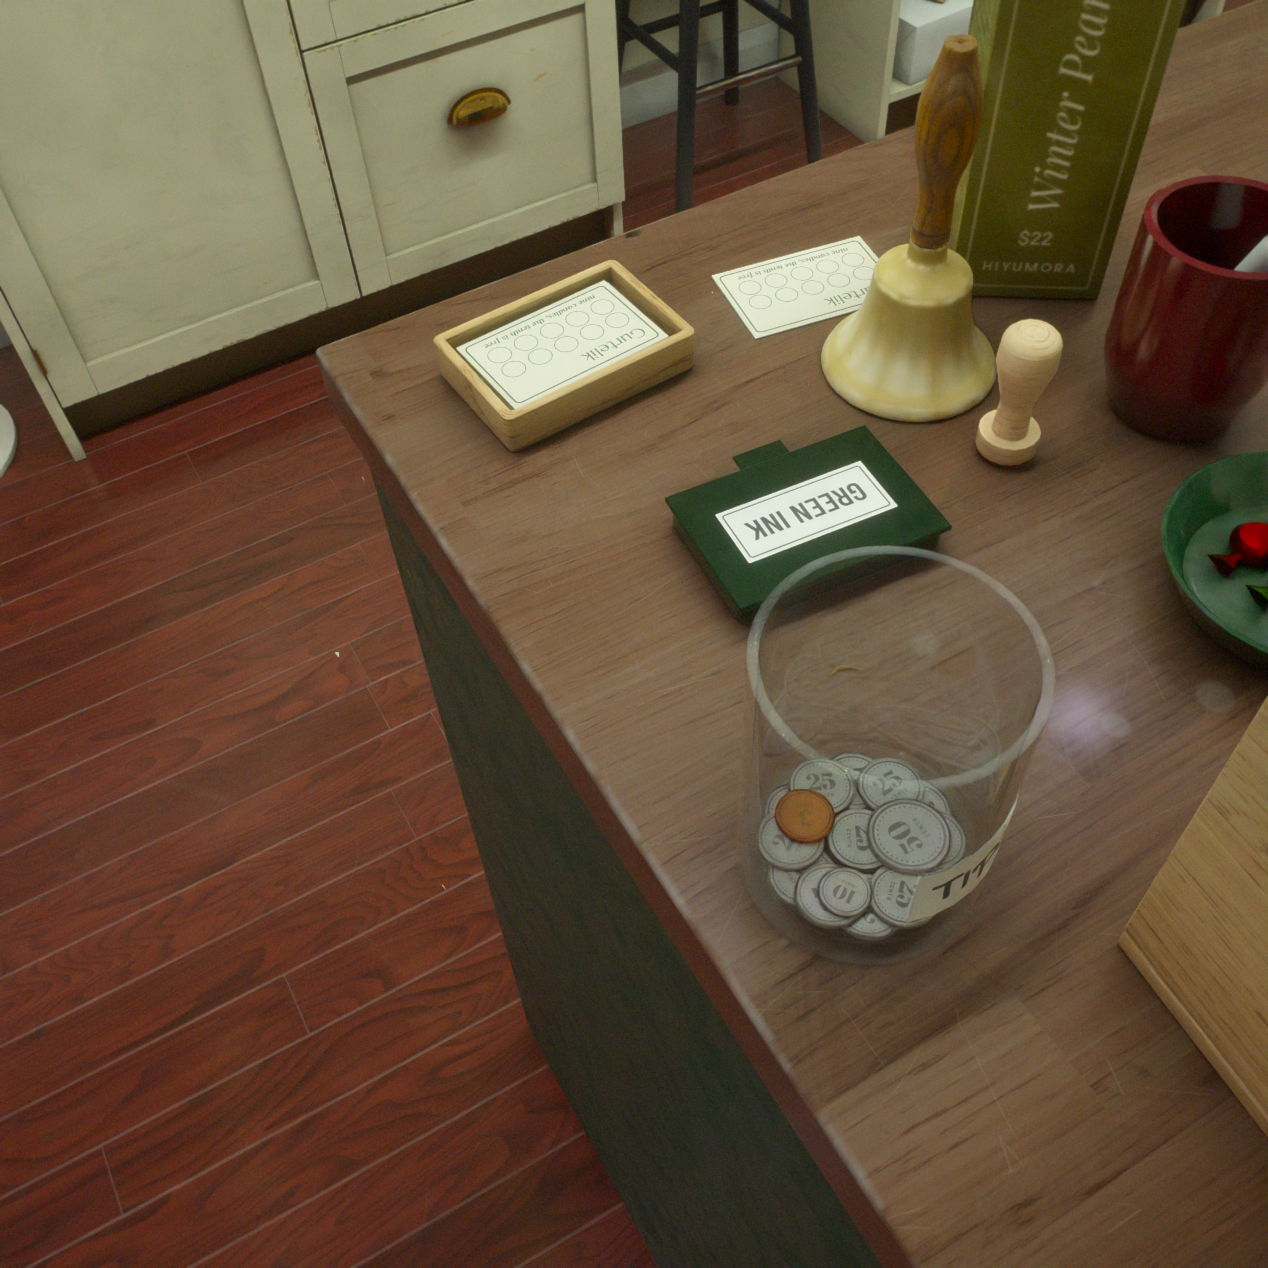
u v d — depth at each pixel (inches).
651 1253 47.68
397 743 62.53
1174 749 18.41
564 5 71.64
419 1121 51.17
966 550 20.92
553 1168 49.83
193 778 61.75
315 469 74.68
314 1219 48.99
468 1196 49.30
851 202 27.12
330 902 57.35
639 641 20.04
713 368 23.98
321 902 57.37
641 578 20.84
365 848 58.99
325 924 56.69
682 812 18.11
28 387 80.46
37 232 65.67
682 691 19.41
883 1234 14.94
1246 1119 15.16
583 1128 50.66
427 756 61.98
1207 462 21.94
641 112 95.98
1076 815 17.81
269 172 69.93
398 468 22.68
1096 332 24.18
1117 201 22.98
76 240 67.02
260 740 62.97
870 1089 15.59
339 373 24.35
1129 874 17.22
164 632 67.51
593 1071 38.62
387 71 69.36
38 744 63.37
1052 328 20.30
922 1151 15.11
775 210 27.04
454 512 21.94
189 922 57.02
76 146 63.69
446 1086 52.00
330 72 67.45
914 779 17.76
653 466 22.43
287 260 74.26
